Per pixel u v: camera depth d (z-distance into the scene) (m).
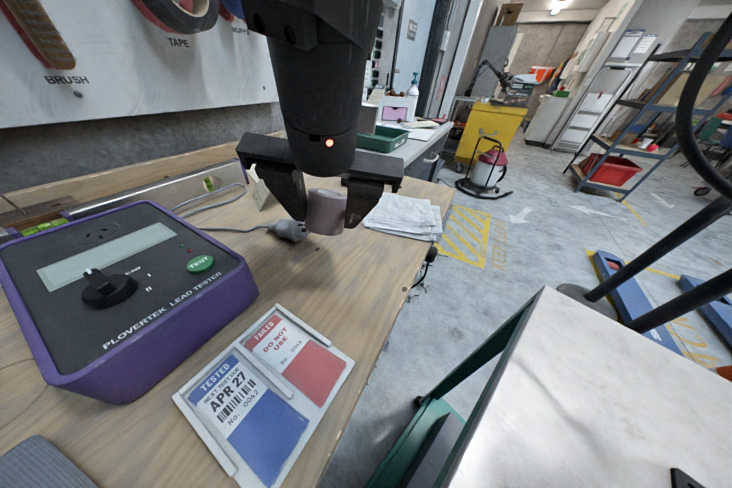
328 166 0.161
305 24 0.084
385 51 1.089
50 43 0.276
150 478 0.141
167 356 0.177
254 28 0.093
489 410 0.222
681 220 2.374
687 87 0.129
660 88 2.064
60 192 0.354
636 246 1.937
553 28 5.392
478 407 0.246
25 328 0.153
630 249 1.897
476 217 2.184
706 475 0.193
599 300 1.380
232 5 0.407
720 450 0.207
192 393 0.174
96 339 0.152
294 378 0.186
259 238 0.339
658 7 3.102
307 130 0.135
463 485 0.180
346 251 0.327
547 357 0.268
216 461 0.149
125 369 0.153
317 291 0.266
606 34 3.562
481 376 1.026
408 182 0.544
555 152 4.386
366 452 0.801
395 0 0.882
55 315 0.164
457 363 1.066
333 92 0.116
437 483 0.203
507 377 0.247
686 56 1.908
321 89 0.113
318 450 0.156
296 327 0.224
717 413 0.231
